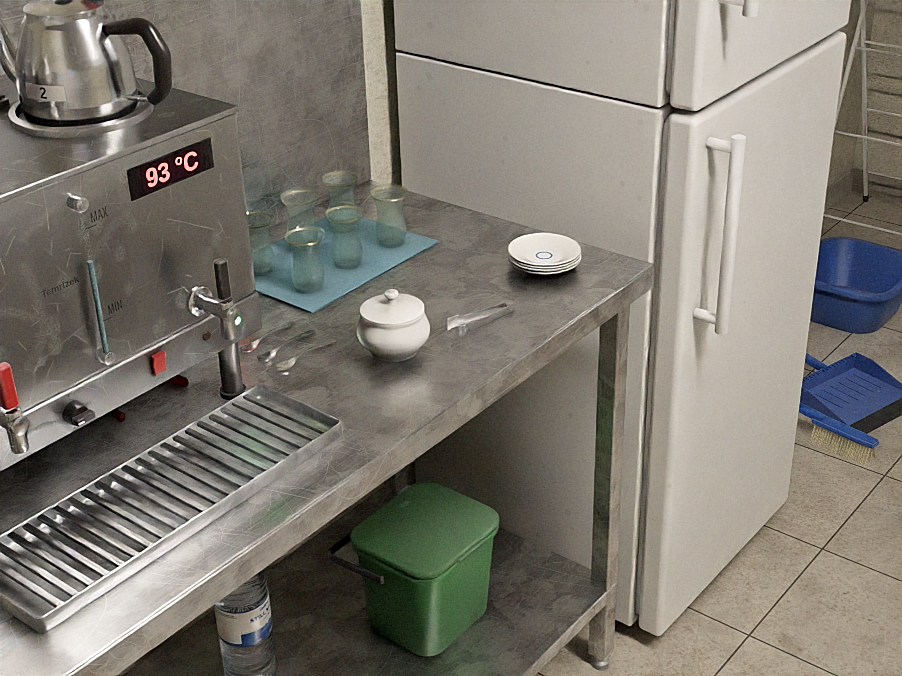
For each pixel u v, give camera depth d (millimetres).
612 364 2133
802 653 2494
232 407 1697
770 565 2720
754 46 2054
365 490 1613
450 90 2254
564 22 2049
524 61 2129
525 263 2017
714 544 2562
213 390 1758
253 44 2061
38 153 1436
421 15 2227
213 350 1645
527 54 2119
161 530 1487
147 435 1667
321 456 1615
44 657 1319
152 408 1722
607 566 2335
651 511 2355
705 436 2364
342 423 1679
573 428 2395
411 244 2132
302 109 2190
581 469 2425
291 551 2538
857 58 4113
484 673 2189
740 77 2047
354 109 2294
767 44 2089
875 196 4345
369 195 2323
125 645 1353
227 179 1578
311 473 1584
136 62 1891
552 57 2090
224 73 2030
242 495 1530
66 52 1456
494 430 2533
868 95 4232
